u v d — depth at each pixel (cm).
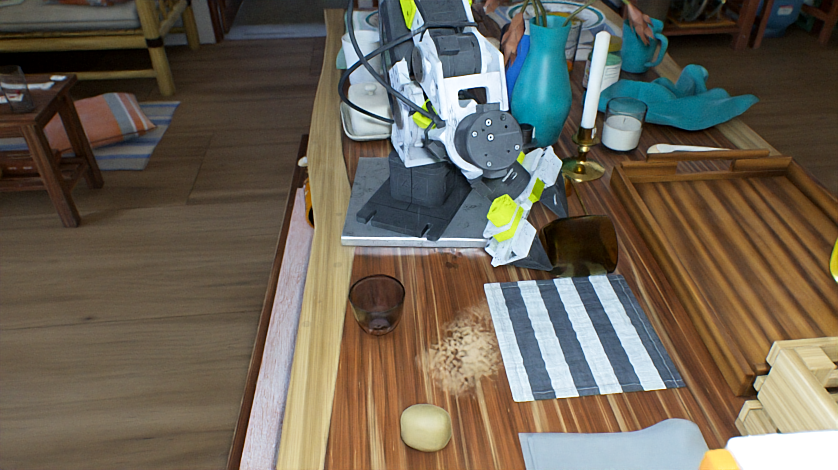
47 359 167.0
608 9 171.2
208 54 353.2
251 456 91.7
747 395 63.6
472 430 60.6
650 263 81.3
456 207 87.9
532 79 100.0
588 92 92.5
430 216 86.2
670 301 75.4
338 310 74.5
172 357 167.0
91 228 215.8
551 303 75.1
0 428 149.4
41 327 176.8
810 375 50.9
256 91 310.6
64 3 286.8
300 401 63.6
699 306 70.2
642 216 85.0
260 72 331.0
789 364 52.2
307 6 427.5
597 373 66.2
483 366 67.2
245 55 351.7
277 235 211.6
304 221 140.6
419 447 57.0
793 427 52.3
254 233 212.7
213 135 272.1
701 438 57.7
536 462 57.2
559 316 73.3
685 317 73.2
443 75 66.7
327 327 72.2
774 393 54.5
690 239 84.2
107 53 355.1
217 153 258.9
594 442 58.7
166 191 235.0
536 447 58.4
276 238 210.3
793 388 51.9
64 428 149.1
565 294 76.4
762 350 67.8
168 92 305.3
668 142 108.4
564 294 76.4
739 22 343.8
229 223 217.6
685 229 86.1
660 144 104.7
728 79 317.9
